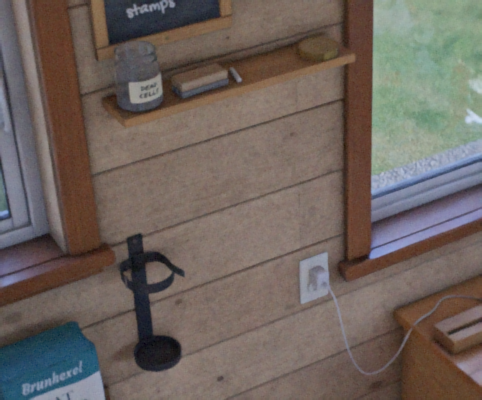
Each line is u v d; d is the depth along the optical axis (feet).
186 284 7.617
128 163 6.953
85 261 6.958
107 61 6.554
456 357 8.245
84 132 6.621
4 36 6.471
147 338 7.618
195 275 7.621
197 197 7.328
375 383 9.070
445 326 8.370
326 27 7.239
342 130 7.684
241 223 7.614
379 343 8.873
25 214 7.127
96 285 7.246
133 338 7.599
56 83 6.386
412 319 8.652
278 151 7.490
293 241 7.926
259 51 7.051
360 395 9.045
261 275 7.919
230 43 6.919
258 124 7.319
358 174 7.860
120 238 7.171
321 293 8.267
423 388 8.916
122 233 7.161
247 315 8.027
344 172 7.870
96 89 6.601
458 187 8.930
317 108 7.490
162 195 7.182
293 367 8.508
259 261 7.852
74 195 6.783
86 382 6.951
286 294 8.125
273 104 7.293
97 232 6.988
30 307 7.069
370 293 8.561
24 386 6.735
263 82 6.739
